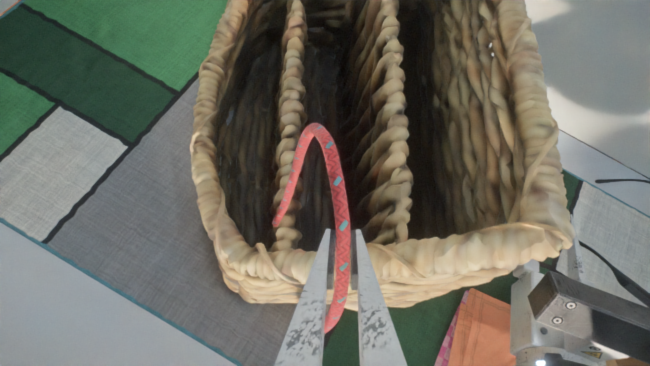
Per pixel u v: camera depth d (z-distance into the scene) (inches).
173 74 21.37
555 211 9.63
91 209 18.21
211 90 16.20
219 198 14.19
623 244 21.54
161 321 16.98
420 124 17.98
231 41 17.05
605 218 21.97
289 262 11.81
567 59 20.34
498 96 11.99
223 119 19.57
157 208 18.66
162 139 19.94
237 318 17.42
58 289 16.87
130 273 17.46
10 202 17.82
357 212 15.20
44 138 19.10
